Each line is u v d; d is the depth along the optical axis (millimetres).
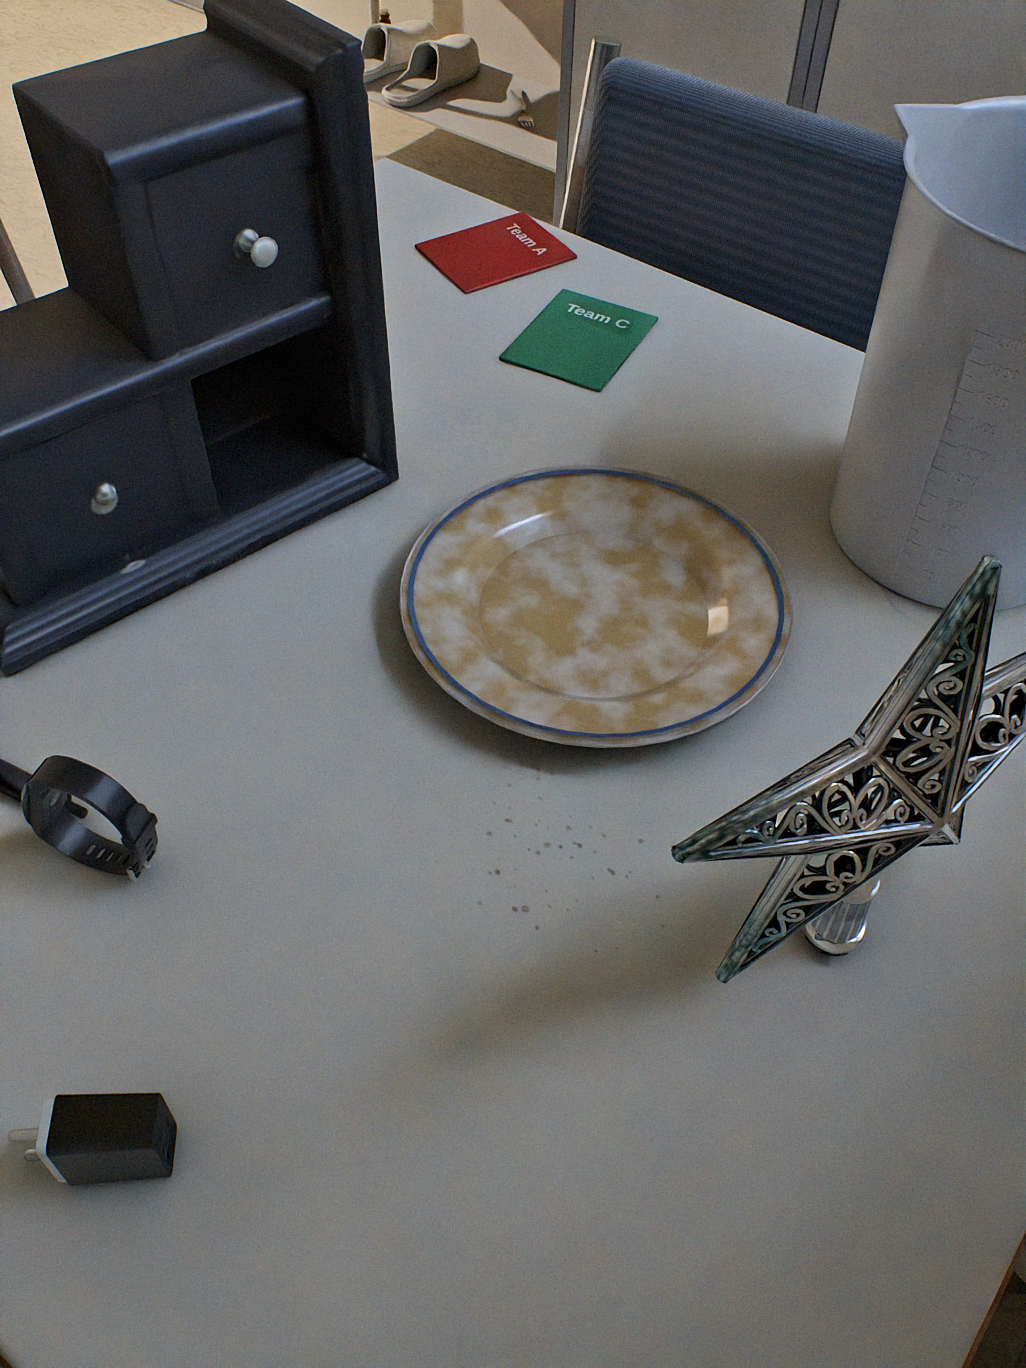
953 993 480
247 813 530
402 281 812
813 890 450
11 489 541
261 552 638
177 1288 405
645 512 642
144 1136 405
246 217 538
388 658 591
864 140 754
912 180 502
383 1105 447
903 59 1504
